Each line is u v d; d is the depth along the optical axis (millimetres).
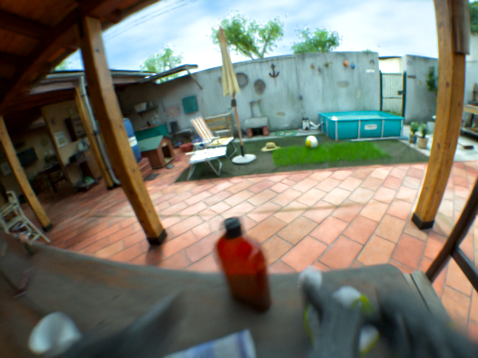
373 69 3954
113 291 414
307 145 3393
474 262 764
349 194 1960
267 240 1610
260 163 3263
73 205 3189
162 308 88
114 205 2802
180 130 5756
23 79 1165
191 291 403
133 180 1486
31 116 3237
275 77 4611
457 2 408
